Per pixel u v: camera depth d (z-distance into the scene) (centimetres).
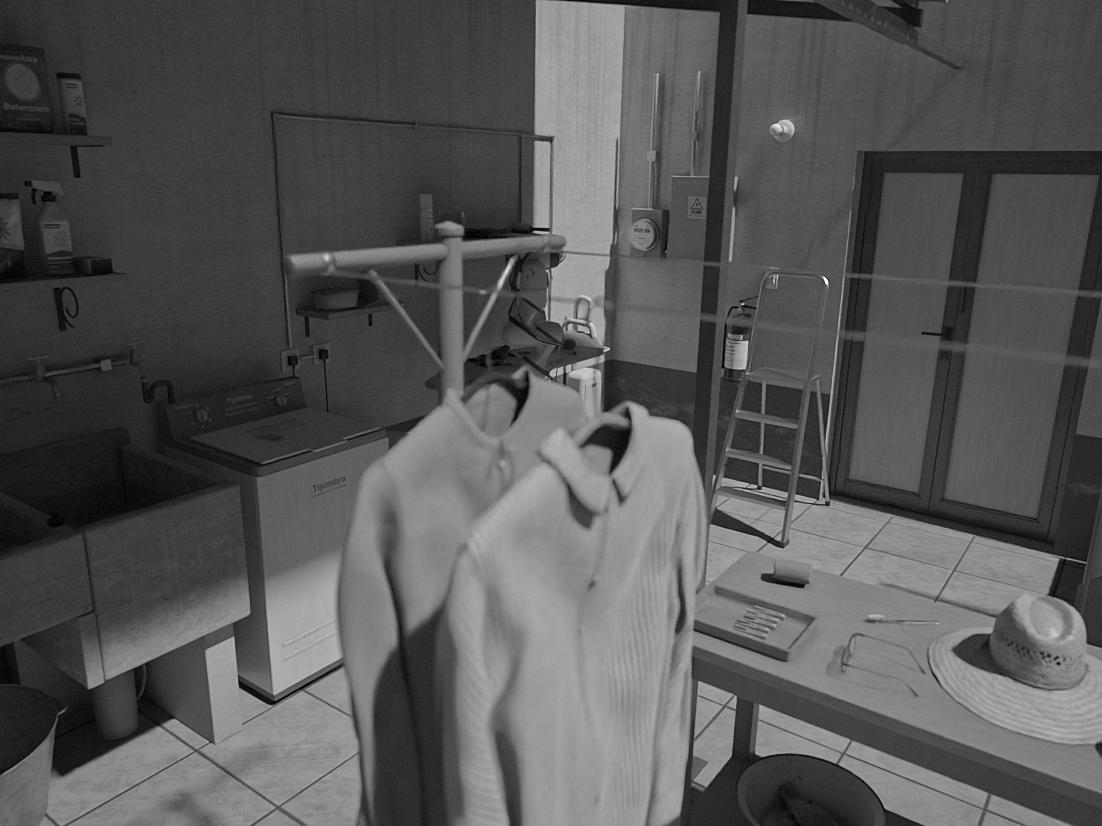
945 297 433.0
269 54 309.3
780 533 434.1
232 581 253.9
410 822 100.9
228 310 313.5
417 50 366.4
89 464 274.7
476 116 403.3
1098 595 328.6
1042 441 420.4
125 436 283.0
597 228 503.9
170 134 284.5
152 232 285.2
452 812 85.7
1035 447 422.8
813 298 458.1
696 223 477.6
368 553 87.1
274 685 283.1
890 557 408.3
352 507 298.0
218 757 261.2
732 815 210.5
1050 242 401.0
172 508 233.6
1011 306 416.2
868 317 457.7
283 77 315.6
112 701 264.2
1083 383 402.8
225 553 250.2
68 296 266.8
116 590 224.4
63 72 254.7
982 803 247.6
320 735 272.2
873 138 423.6
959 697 161.2
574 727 99.7
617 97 497.5
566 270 485.3
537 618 89.0
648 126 494.4
